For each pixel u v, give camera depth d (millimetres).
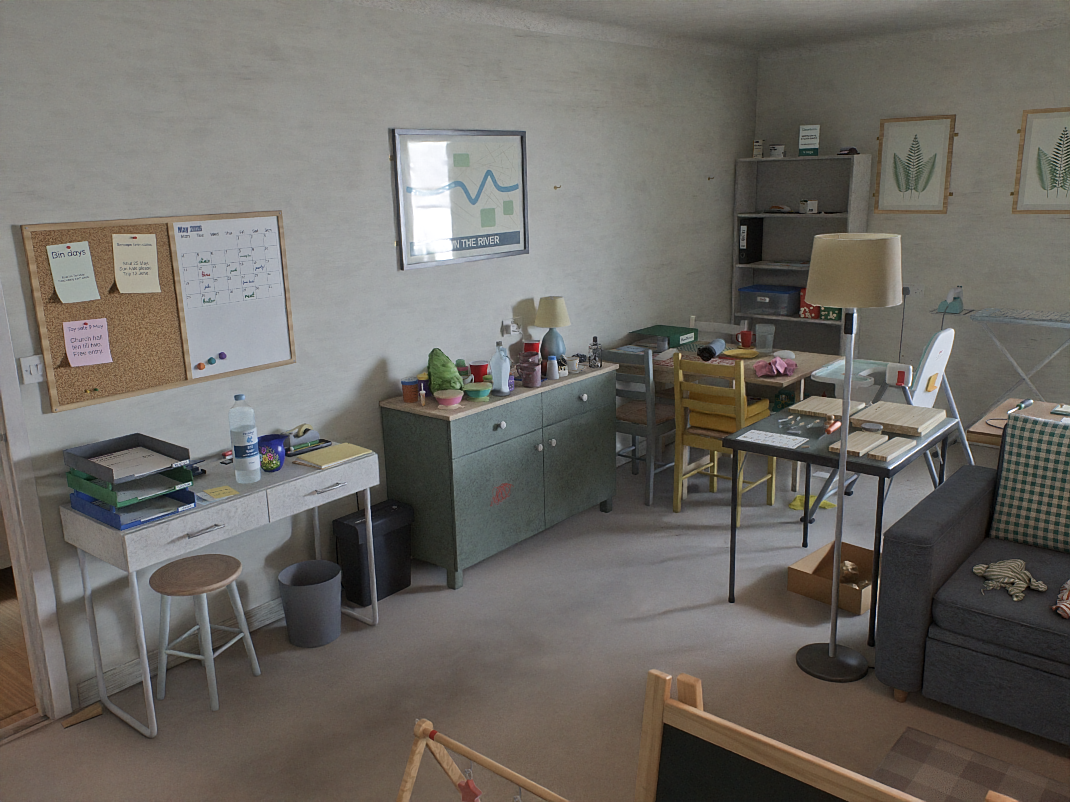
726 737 1344
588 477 4643
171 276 3249
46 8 2846
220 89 3310
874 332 6122
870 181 5941
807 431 3719
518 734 2994
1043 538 3174
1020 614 2783
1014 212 5431
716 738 1355
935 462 5532
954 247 5699
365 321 3962
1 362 2870
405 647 3557
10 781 2854
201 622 3136
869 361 4786
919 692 3175
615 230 5275
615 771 2801
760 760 1311
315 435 3708
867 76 5824
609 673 3335
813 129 5898
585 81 4879
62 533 3101
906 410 3851
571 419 4464
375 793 2735
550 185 4779
